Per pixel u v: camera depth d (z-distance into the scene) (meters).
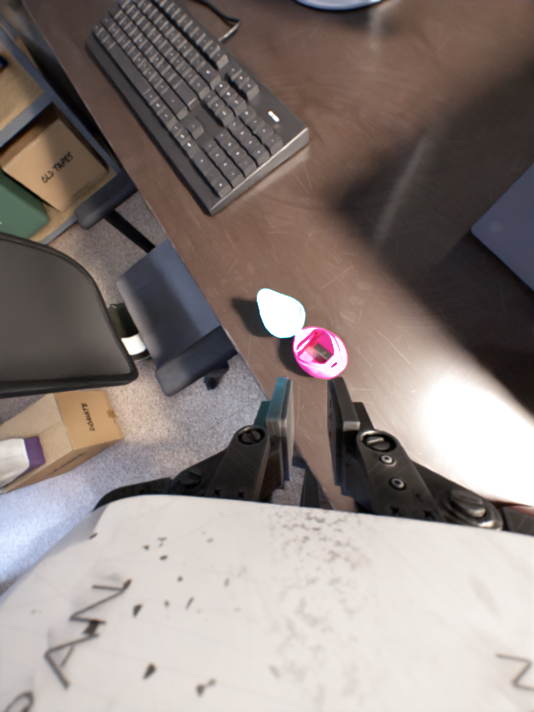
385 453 0.064
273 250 0.274
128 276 0.835
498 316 0.216
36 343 0.500
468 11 0.266
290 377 0.248
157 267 0.810
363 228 0.255
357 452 0.069
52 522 1.349
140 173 0.336
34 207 1.452
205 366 0.524
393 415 0.222
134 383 1.368
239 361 1.251
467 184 0.239
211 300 0.282
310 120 0.289
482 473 0.201
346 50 0.293
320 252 0.261
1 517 1.430
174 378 0.535
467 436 0.207
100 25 0.374
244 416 1.202
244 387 1.224
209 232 0.296
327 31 0.303
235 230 0.289
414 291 0.234
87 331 0.626
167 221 0.313
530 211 0.178
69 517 1.331
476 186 0.236
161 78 0.325
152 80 0.329
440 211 0.240
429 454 0.212
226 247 0.288
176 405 1.291
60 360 0.509
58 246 1.664
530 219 0.180
